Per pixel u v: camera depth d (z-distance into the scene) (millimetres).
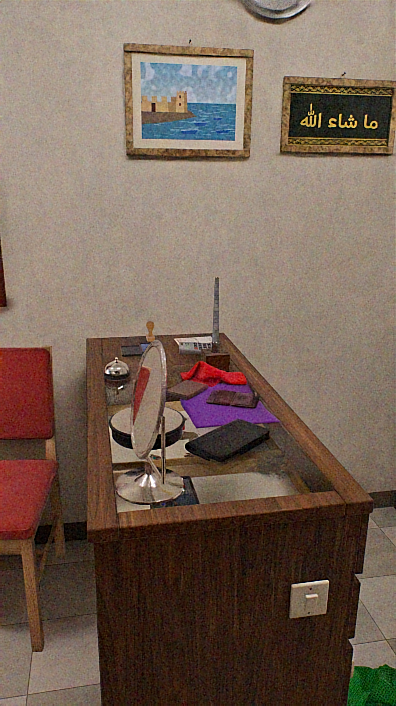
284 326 2308
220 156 2040
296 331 2324
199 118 1996
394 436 2575
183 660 1121
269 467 1201
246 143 2042
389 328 2402
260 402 1550
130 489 1092
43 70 1867
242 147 2054
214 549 1054
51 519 2371
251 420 1433
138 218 2068
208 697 1163
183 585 1066
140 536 1006
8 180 1947
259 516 1042
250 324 2277
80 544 2393
